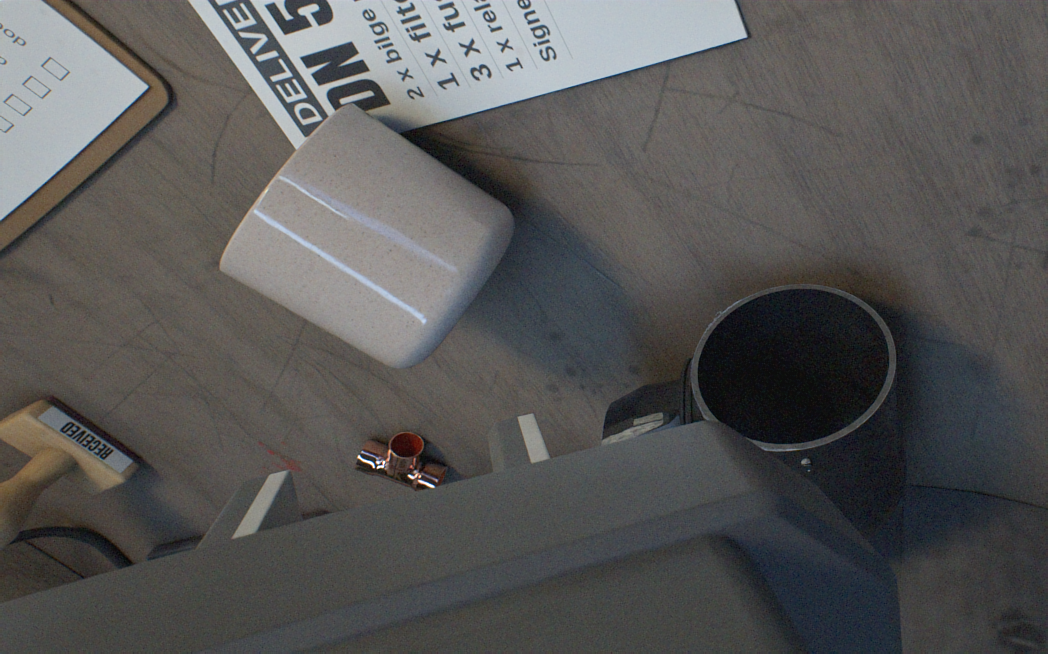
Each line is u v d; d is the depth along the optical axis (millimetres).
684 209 389
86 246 466
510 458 154
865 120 350
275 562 103
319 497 560
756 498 105
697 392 353
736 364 397
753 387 439
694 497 105
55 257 474
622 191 390
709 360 377
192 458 557
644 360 446
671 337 434
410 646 89
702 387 366
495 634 90
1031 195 356
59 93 407
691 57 347
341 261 335
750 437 452
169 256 461
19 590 625
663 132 369
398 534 105
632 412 386
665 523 102
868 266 389
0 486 518
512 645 88
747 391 441
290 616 92
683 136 368
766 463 120
